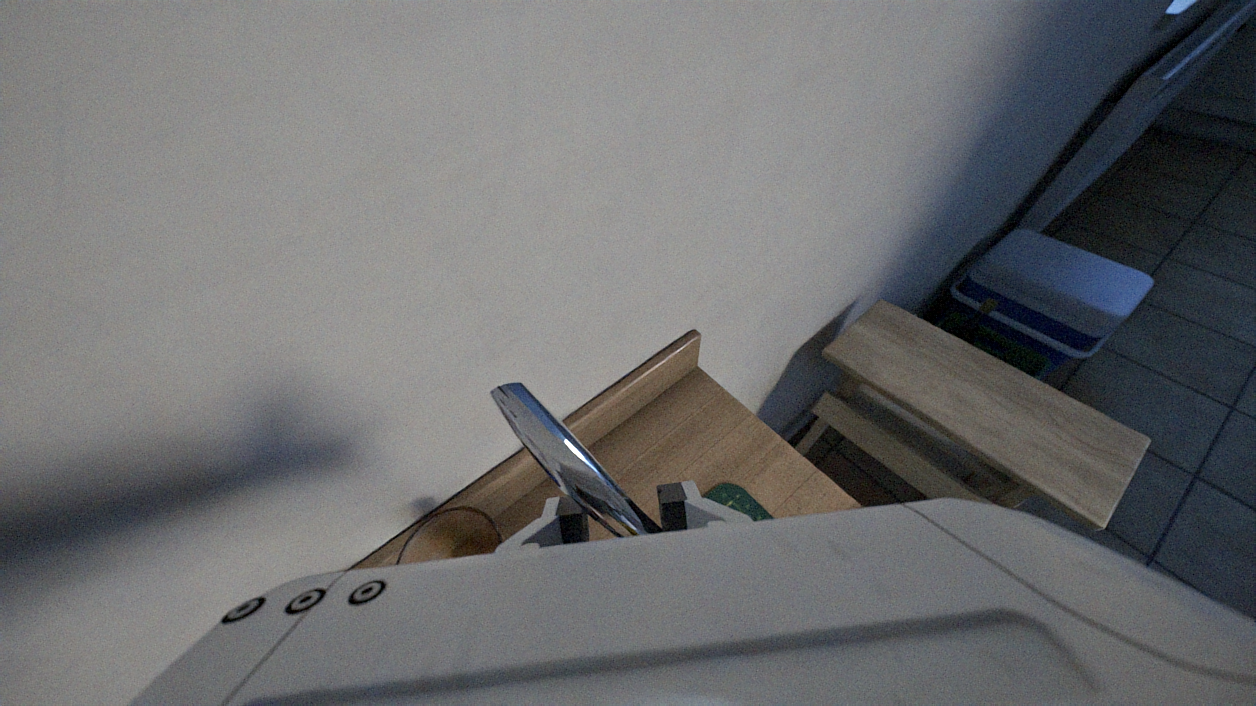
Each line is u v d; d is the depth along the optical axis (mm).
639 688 69
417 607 92
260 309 172
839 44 300
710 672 71
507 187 207
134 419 168
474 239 213
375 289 197
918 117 464
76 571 191
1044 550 83
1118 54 930
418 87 159
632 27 197
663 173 269
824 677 67
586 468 131
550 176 219
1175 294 1551
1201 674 54
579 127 212
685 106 246
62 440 157
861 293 803
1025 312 1285
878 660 69
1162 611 63
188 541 218
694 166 284
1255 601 984
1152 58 1285
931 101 460
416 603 93
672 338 421
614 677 72
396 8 141
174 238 142
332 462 245
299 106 141
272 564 266
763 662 71
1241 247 1662
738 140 296
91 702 243
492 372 284
